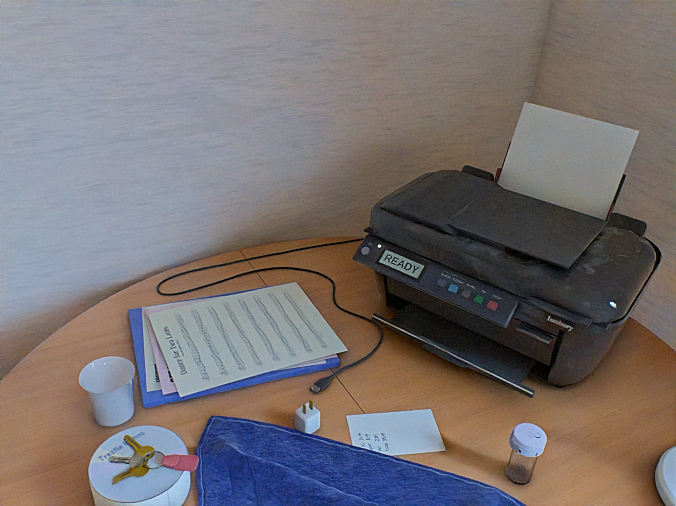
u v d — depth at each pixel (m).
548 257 0.939
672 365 1.075
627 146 1.120
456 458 0.880
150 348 1.024
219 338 1.044
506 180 1.244
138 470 0.772
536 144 1.207
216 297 1.149
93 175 1.127
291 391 0.975
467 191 1.120
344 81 1.285
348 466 0.853
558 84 1.484
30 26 0.966
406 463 0.863
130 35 1.043
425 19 1.307
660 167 1.297
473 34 1.386
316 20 1.191
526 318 0.949
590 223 1.039
